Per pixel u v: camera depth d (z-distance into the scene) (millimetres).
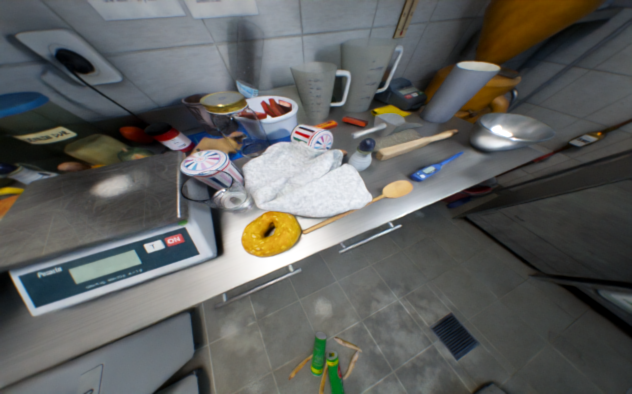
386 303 883
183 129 470
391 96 517
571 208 665
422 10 440
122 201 215
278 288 937
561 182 823
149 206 209
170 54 332
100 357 464
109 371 465
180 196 220
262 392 697
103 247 202
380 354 761
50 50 259
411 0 404
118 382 469
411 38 500
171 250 213
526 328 808
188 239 218
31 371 177
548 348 763
